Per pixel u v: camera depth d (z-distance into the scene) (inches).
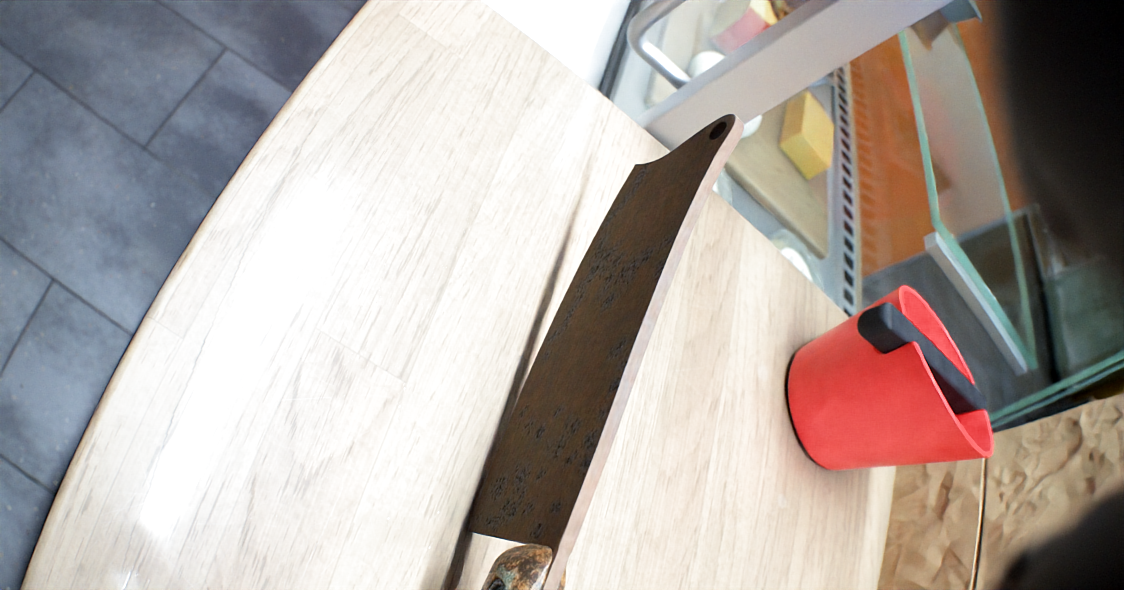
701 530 13.70
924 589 15.68
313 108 11.39
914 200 73.85
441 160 12.74
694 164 11.08
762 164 32.67
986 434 14.86
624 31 26.04
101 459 7.63
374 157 11.86
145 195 42.92
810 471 16.63
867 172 73.02
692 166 11.10
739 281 17.17
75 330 37.27
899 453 14.58
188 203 44.90
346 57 12.14
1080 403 133.44
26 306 35.36
